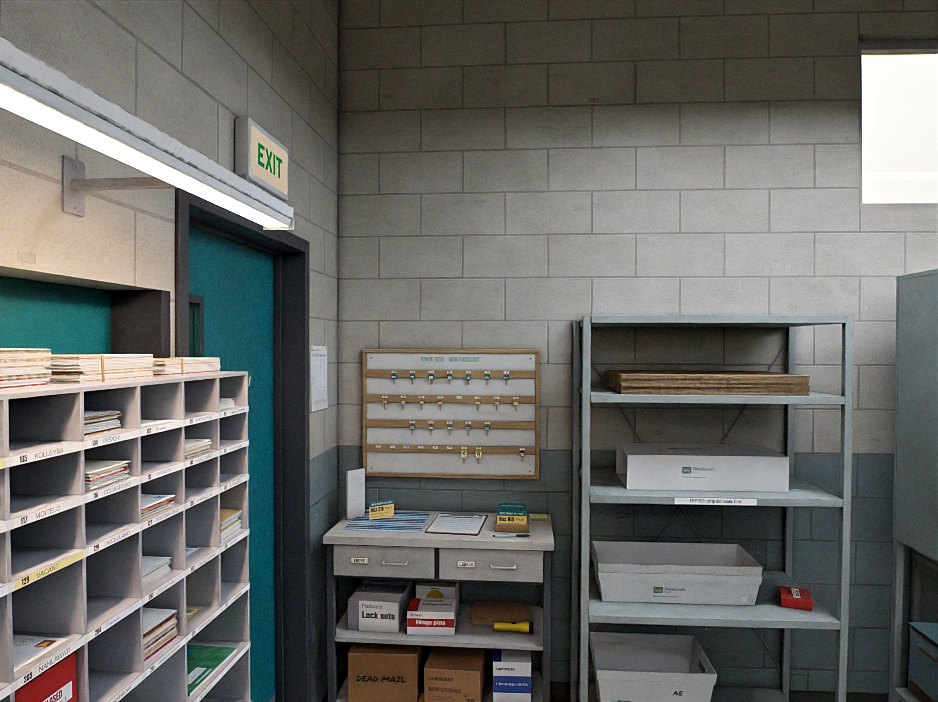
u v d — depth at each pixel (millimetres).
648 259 2951
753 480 2487
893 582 2573
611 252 2965
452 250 3028
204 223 1976
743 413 2922
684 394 2423
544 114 2983
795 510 2907
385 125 3048
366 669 2707
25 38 1144
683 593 2536
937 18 2826
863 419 2877
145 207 1523
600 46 2957
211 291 2087
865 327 2871
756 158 2903
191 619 1362
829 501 2353
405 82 3038
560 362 2991
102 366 1105
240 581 1579
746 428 2922
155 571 1222
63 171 1244
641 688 2528
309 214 2677
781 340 2904
